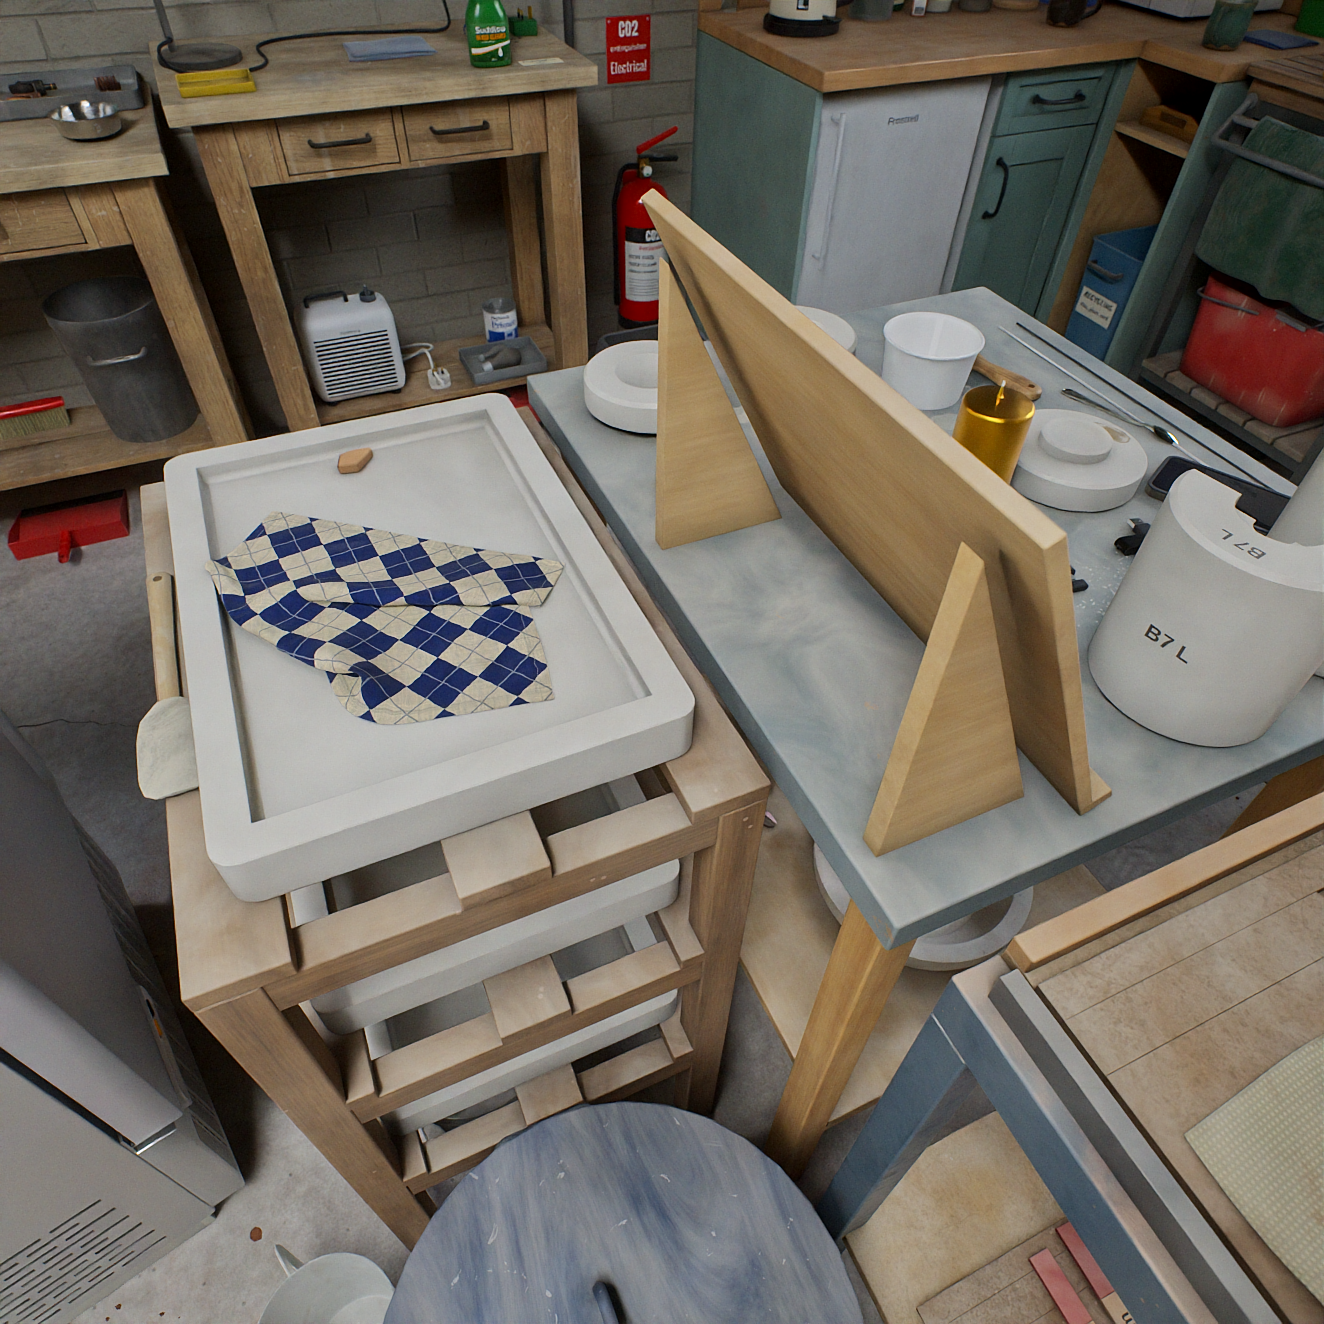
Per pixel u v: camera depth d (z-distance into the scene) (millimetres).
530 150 1892
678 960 888
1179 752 699
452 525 867
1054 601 422
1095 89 2219
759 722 713
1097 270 2447
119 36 1843
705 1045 1081
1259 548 604
